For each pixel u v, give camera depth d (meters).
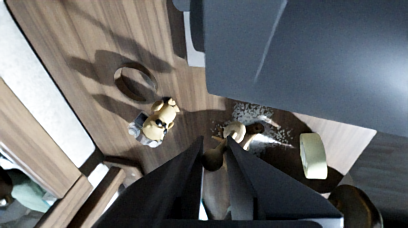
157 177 0.064
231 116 0.247
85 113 0.323
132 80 0.249
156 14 0.186
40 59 0.284
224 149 0.116
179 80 0.231
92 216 0.317
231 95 0.051
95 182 0.417
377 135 1.170
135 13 0.190
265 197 0.052
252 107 0.229
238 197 0.077
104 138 0.360
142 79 0.244
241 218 0.071
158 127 0.211
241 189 0.070
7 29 0.240
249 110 0.233
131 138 0.337
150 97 0.261
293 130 0.237
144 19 0.192
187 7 0.156
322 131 0.227
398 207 1.558
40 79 0.287
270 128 0.243
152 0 0.178
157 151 0.343
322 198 0.051
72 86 0.286
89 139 0.392
